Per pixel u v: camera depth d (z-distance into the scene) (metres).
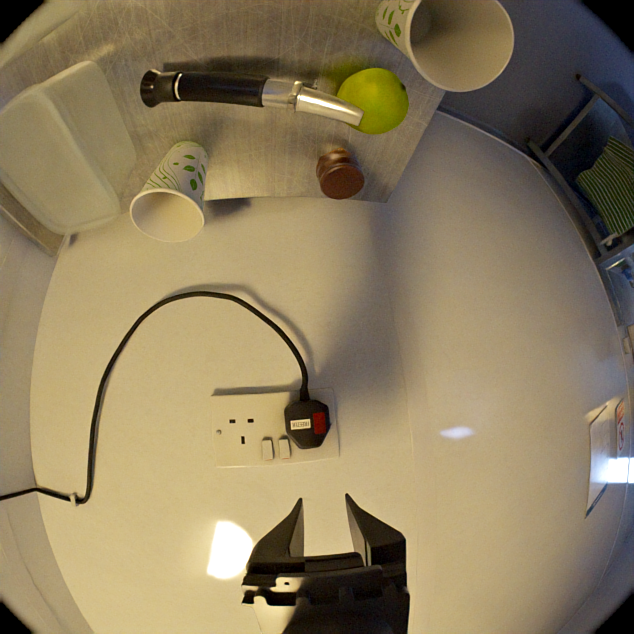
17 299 0.179
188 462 0.219
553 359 0.344
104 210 0.255
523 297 0.378
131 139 0.172
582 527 0.212
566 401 0.318
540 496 0.245
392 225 0.371
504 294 0.368
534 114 0.602
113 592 0.117
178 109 0.160
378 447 0.255
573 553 0.183
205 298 0.285
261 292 0.298
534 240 0.467
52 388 0.206
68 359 0.225
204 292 0.268
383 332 0.304
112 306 0.260
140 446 0.214
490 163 0.580
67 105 0.094
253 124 0.200
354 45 0.121
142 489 0.196
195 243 0.308
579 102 0.382
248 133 0.210
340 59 0.135
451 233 0.393
